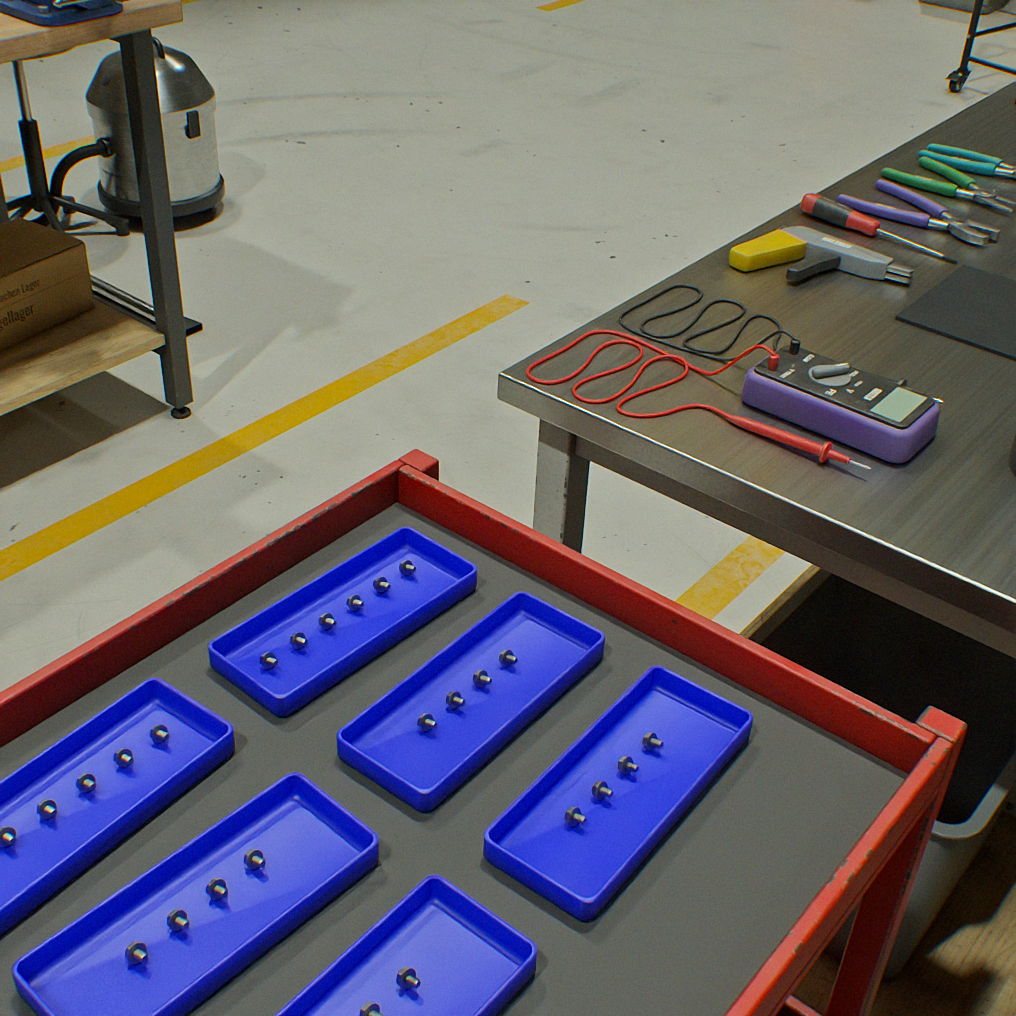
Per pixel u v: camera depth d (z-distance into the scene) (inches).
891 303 54.67
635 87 191.61
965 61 193.92
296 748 35.42
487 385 118.17
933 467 44.34
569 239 145.58
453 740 35.74
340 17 215.98
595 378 48.41
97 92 135.83
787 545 45.07
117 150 137.58
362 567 41.58
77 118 171.21
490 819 33.66
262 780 34.43
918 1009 57.11
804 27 222.75
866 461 44.47
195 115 137.00
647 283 137.08
